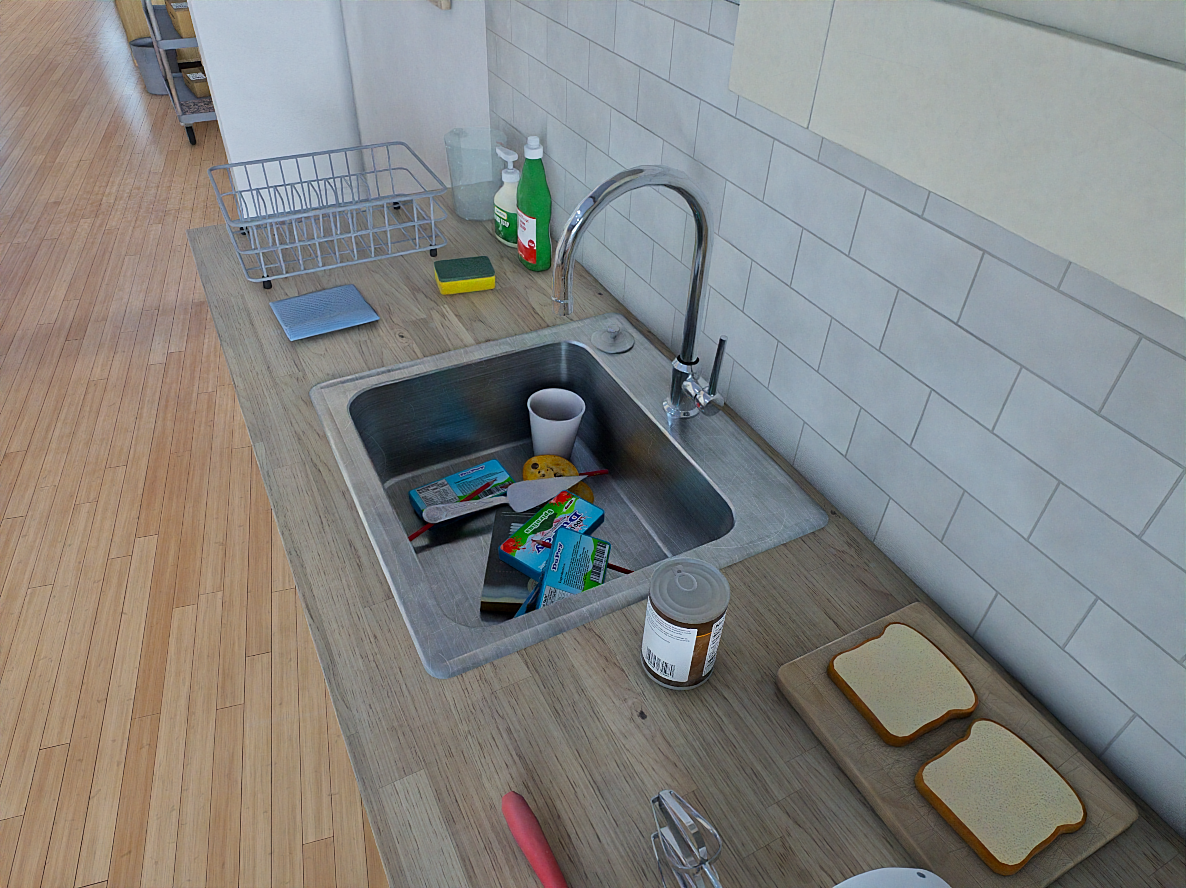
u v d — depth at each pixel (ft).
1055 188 0.981
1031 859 2.150
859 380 2.921
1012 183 1.029
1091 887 2.158
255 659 6.055
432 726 2.446
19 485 7.377
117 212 11.769
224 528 7.063
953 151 1.093
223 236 4.865
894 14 1.116
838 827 2.256
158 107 15.269
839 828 2.254
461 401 4.034
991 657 2.717
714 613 2.380
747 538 3.088
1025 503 2.427
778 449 3.489
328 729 5.641
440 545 3.758
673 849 2.142
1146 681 2.233
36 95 15.533
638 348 4.076
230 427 8.121
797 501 3.256
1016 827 2.172
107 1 21.442
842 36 1.208
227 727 5.625
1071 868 2.175
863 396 2.925
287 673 5.973
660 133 3.628
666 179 2.868
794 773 2.374
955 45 1.047
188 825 5.103
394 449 3.998
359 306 4.246
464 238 4.963
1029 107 0.982
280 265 4.458
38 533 6.939
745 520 3.163
